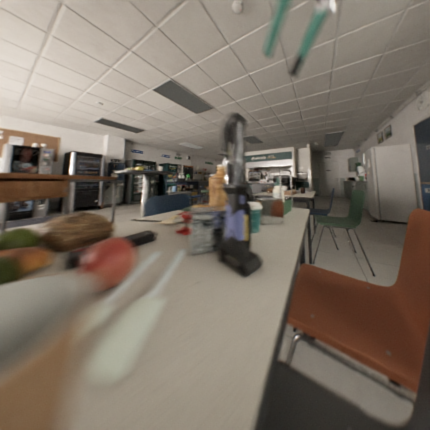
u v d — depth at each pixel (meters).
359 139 6.203
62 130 4.723
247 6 1.465
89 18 1.569
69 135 4.851
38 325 0.109
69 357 0.079
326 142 6.605
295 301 0.572
